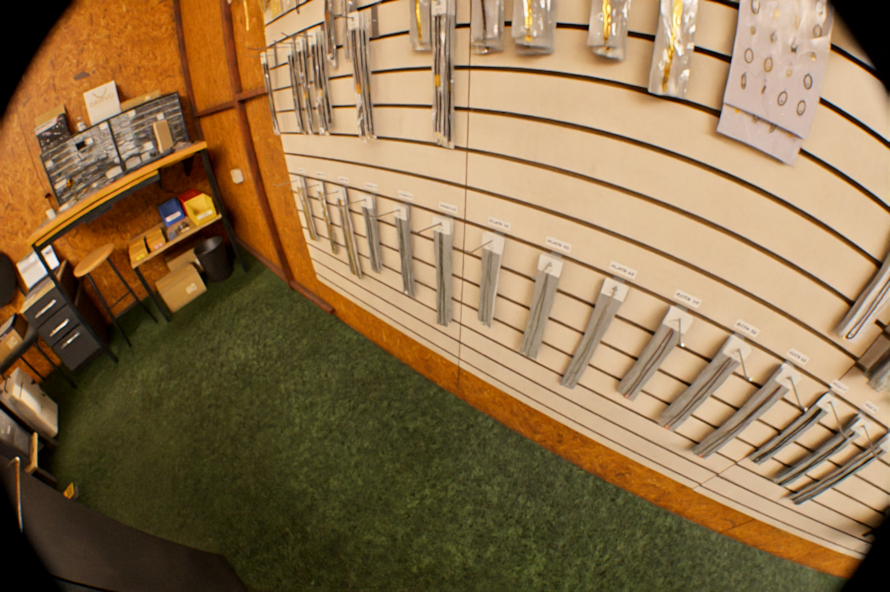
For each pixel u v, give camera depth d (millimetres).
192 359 1291
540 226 547
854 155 147
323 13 509
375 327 1321
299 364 1312
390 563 736
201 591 407
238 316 1549
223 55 918
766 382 382
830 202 202
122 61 844
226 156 1458
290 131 853
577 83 362
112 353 1168
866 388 220
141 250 1201
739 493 518
